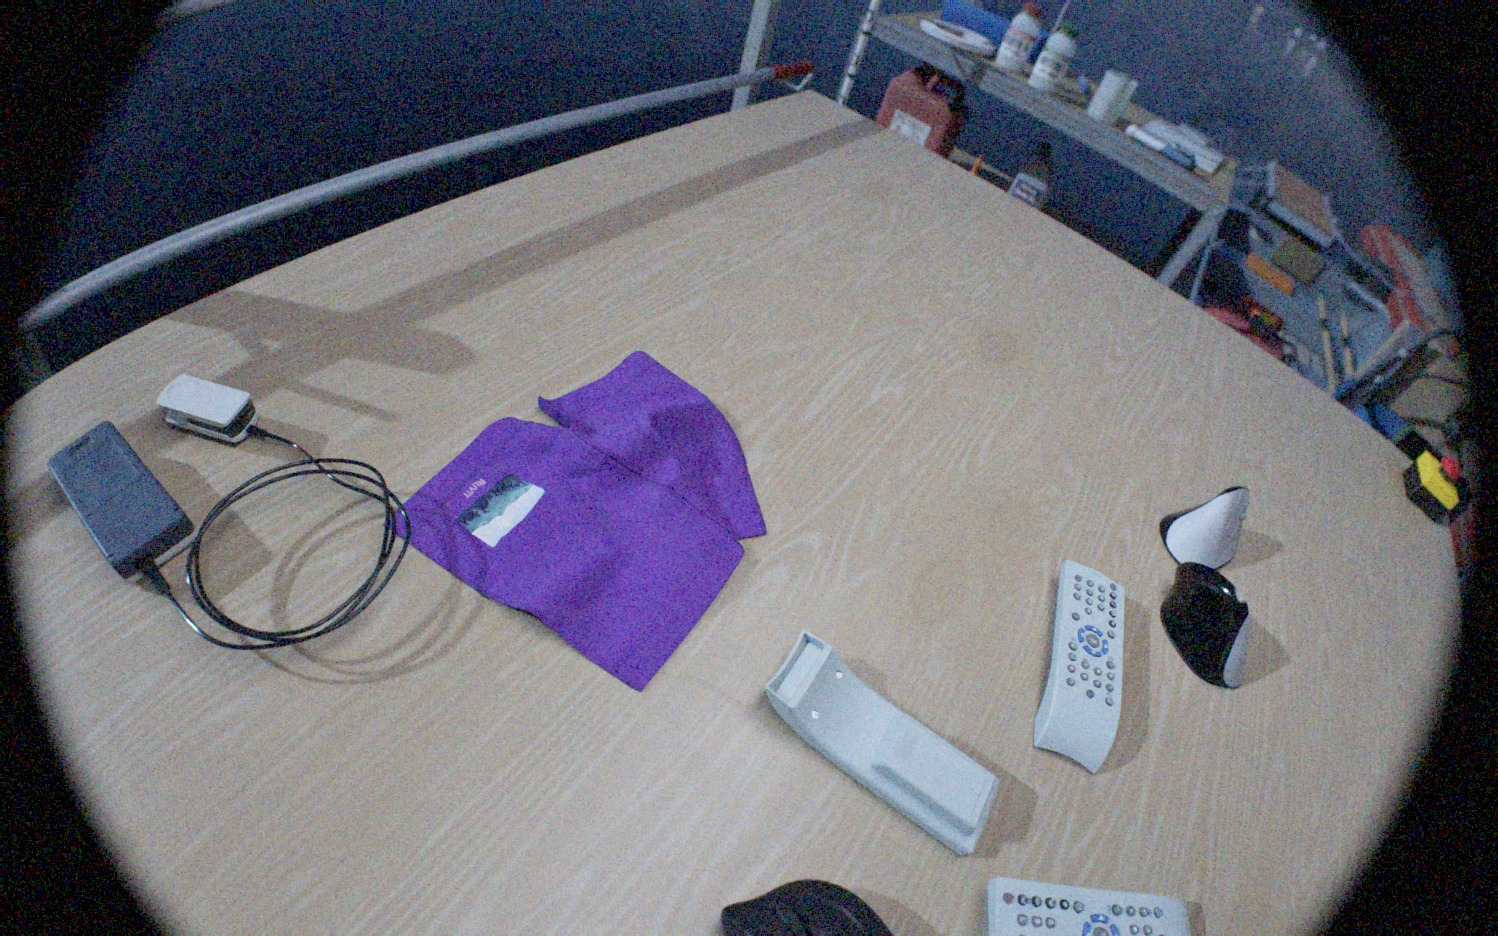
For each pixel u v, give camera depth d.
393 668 0.378
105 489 0.366
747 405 0.593
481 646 0.400
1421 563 0.708
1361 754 0.496
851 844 0.375
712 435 0.548
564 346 0.587
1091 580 0.518
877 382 0.658
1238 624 0.486
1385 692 0.550
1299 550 0.653
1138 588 0.560
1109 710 0.444
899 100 1.768
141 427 0.433
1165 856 0.407
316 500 0.435
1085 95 1.579
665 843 0.354
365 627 0.389
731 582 0.471
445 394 0.521
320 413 0.481
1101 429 0.698
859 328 0.711
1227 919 0.384
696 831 0.362
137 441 0.425
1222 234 5.064
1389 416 1.610
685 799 0.371
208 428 0.429
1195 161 1.343
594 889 0.331
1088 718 0.438
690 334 0.638
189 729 0.325
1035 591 0.531
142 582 0.367
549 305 0.618
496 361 0.556
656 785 0.373
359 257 0.603
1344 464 0.800
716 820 0.368
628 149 0.857
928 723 0.436
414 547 0.431
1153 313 0.920
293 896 0.292
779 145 0.973
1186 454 0.710
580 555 0.448
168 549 0.373
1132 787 0.436
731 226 0.786
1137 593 0.556
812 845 0.370
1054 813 0.413
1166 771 0.449
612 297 0.647
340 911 0.294
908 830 0.387
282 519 0.419
